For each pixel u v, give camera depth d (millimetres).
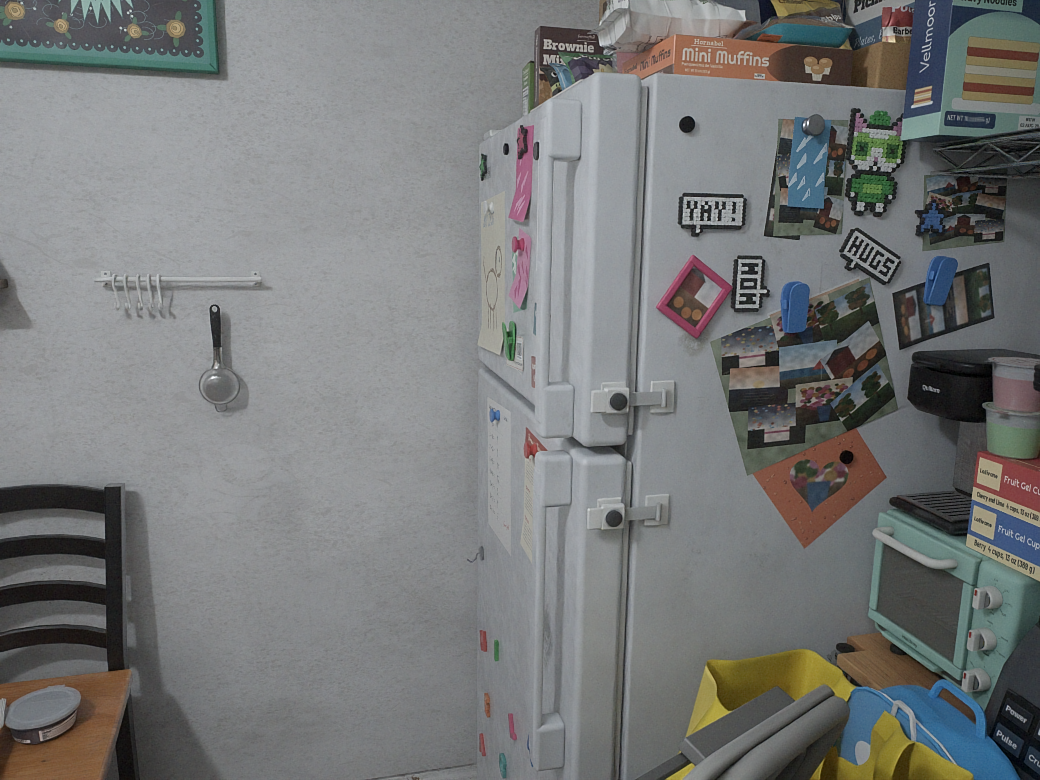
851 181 1031
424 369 1757
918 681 1041
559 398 1033
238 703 1798
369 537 1799
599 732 1103
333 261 1666
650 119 963
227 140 1574
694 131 972
